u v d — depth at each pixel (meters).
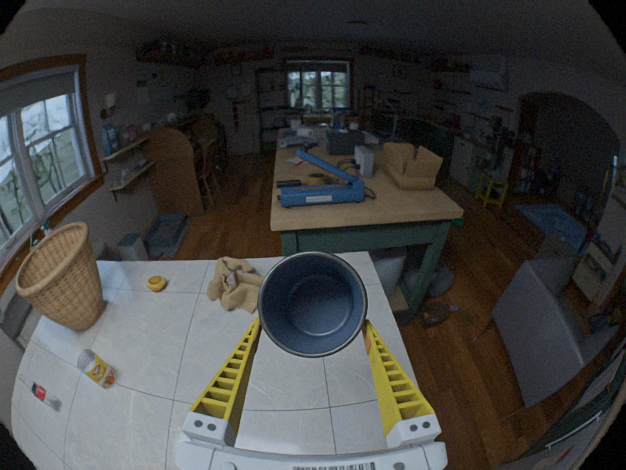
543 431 0.431
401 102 4.550
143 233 2.266
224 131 4.546
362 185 0.921
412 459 0.055
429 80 4.233
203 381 0.454
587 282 1.070
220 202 3.015
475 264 1.868
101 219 1.547
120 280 0.722
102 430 0.249
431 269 1.138
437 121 3.790
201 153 2.609
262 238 2.324
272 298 0.193
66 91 0.857
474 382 0.969
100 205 1.532
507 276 1.675
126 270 0.773
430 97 4.412
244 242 2.274
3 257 0.457
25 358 0.272
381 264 1.286
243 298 0.653
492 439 0.600
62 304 0.376
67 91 0.869
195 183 2.494
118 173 1.796
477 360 1.092
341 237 0.980
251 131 4.696
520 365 0.688
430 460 0.052
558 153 2.805
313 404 0.422
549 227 2.317
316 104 4.575
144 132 2.050
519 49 1.424
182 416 0.363
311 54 3.886
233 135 4.693
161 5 1.088
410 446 0.068
